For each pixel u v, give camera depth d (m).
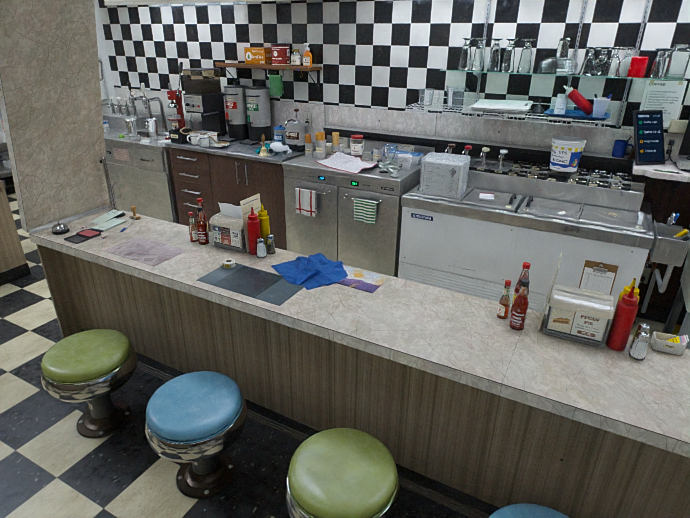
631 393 1.452
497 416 1.701
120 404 2.456
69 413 2.411
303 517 1.507
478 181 3.192
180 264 2.238
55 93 2.406
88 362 2.103
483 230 2.916
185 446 1.758
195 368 2.506
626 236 2.541
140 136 4.264
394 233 3.228
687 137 2.751
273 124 4.178
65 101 2.466
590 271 2.685
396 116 3.611
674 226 2.644
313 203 3.399
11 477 2.062
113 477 2.066
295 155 3.662
